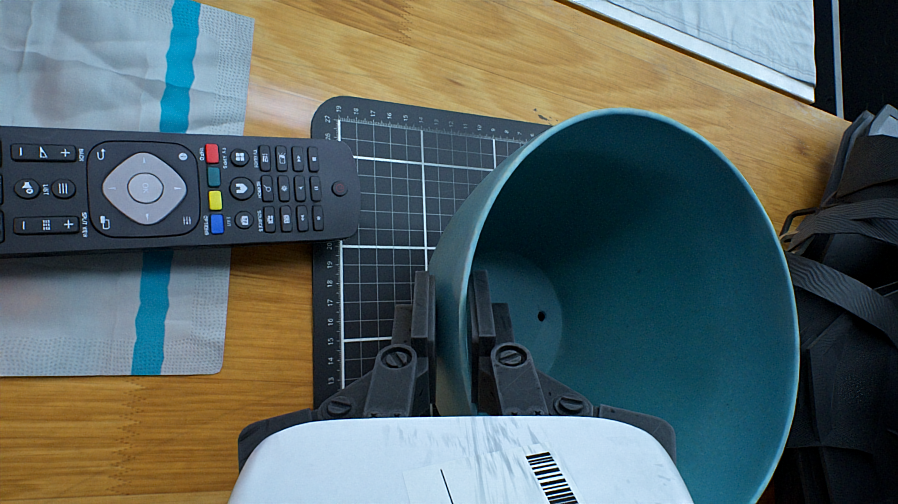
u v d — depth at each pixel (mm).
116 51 262
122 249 235
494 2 368
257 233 259
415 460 121
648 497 113
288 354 281
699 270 301
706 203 281
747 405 272
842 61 1407
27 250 220
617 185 296
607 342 333
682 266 307
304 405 281
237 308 273
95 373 243
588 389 325
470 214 206
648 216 304
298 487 117
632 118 240
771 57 497
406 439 127
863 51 1367
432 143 331
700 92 450
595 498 112
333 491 115
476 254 325
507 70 366
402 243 314
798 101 509
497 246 330
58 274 241
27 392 233
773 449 251
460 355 186
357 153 308
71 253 231
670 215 297
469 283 194
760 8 499
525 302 339
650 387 310
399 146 321
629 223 312
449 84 344
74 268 244
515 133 359
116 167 237
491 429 130
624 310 331
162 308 258
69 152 229
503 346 167
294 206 268
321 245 293
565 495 112
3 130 221
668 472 120
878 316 358
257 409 271
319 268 291
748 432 264
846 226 394
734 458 260
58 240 225
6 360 230
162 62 271
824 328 367
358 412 152
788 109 500
